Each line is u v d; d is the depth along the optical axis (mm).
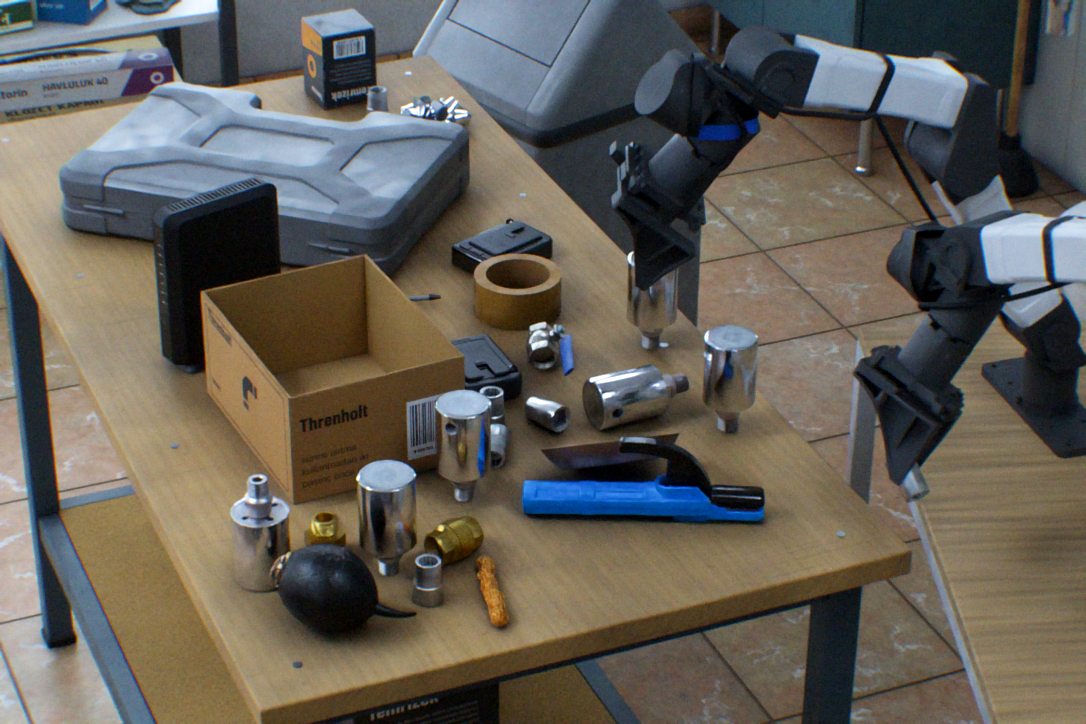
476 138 3454
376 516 2492
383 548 2509
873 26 5094
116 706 3394
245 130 3276
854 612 2653
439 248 3171
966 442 2758
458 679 2436
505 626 2477
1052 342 2723
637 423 2809
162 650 3443
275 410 2646
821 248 5010
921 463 2522
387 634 2465
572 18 3998
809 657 2702
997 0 5185
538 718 3319
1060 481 2690
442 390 2683
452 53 4129
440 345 2721
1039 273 2330
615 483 2636
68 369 4584
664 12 4055
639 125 4115
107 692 3754
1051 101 5277
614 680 3789
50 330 4709
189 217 2814
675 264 2527
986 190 2599
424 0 5644
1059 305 2709
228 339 2742
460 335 2979
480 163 3386
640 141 4131
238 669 2417
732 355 2722
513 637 2462
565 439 2779
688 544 2603
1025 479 2693
